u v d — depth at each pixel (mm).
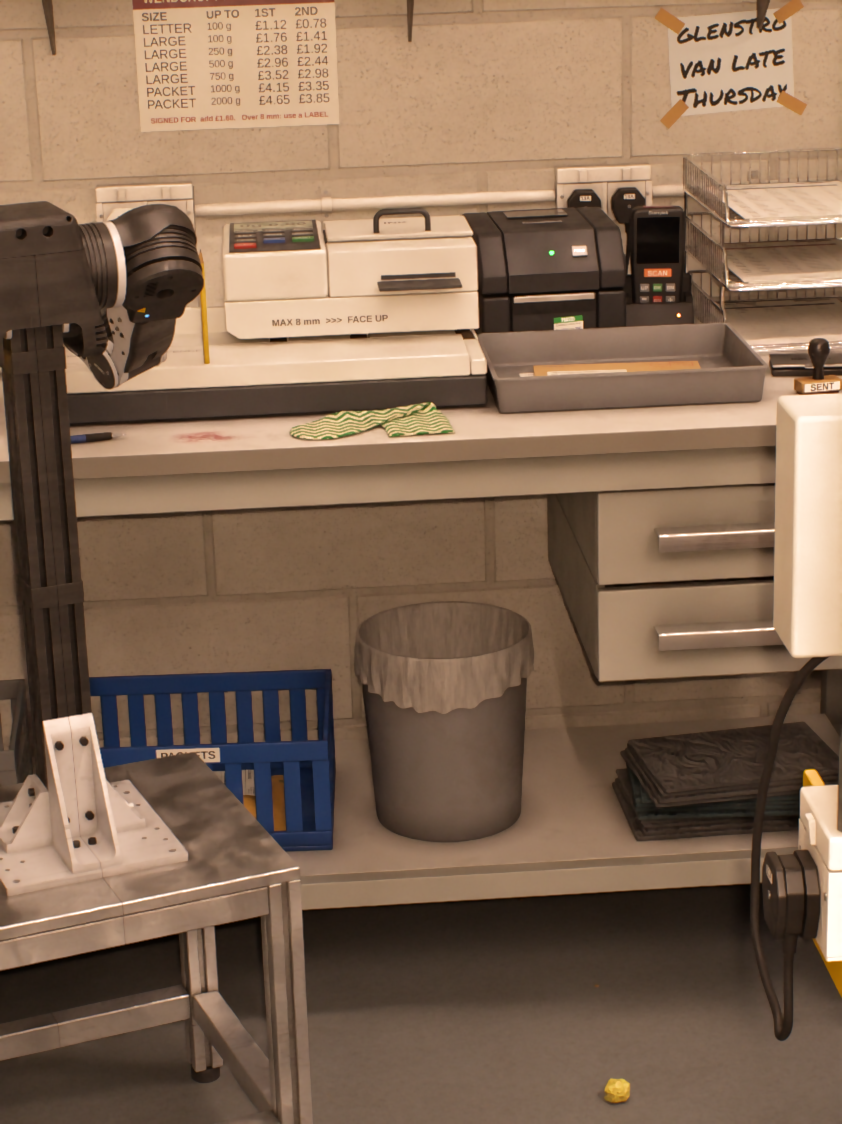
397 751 3468
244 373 3124
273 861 2851
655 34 3636
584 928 3704
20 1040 3162
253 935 3715
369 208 3664
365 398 3146
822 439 1491
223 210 3646
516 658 3440
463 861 3430
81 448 3029
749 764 3514
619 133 3678
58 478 2777
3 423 3164
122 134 3624
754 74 3663
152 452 3001
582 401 3130
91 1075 3321
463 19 3613
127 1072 3326
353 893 3383
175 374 3118
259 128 3636
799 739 3599
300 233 3282
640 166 3663
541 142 3673
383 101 3637
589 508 3189
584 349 3378
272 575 3853
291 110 3629
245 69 3606
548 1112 3192
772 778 3466
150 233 2726
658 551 3134
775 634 3145
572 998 3491
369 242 3245
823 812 1545
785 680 3973
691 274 3719
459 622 3625
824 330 3507
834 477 1500
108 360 2922
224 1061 3137
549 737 3868
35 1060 3365
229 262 3184
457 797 3468
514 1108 3204
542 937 3679
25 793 2917
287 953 2868
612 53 3640
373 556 3856
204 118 3623
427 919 3750
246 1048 3100
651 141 3685
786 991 1583
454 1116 3190
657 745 3594
